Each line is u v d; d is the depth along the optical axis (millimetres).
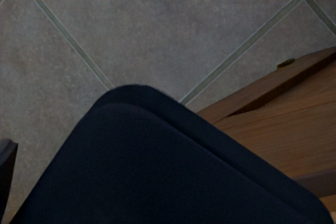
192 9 1146
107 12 1198
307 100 526
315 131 390
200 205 134
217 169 143
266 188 149
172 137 143
